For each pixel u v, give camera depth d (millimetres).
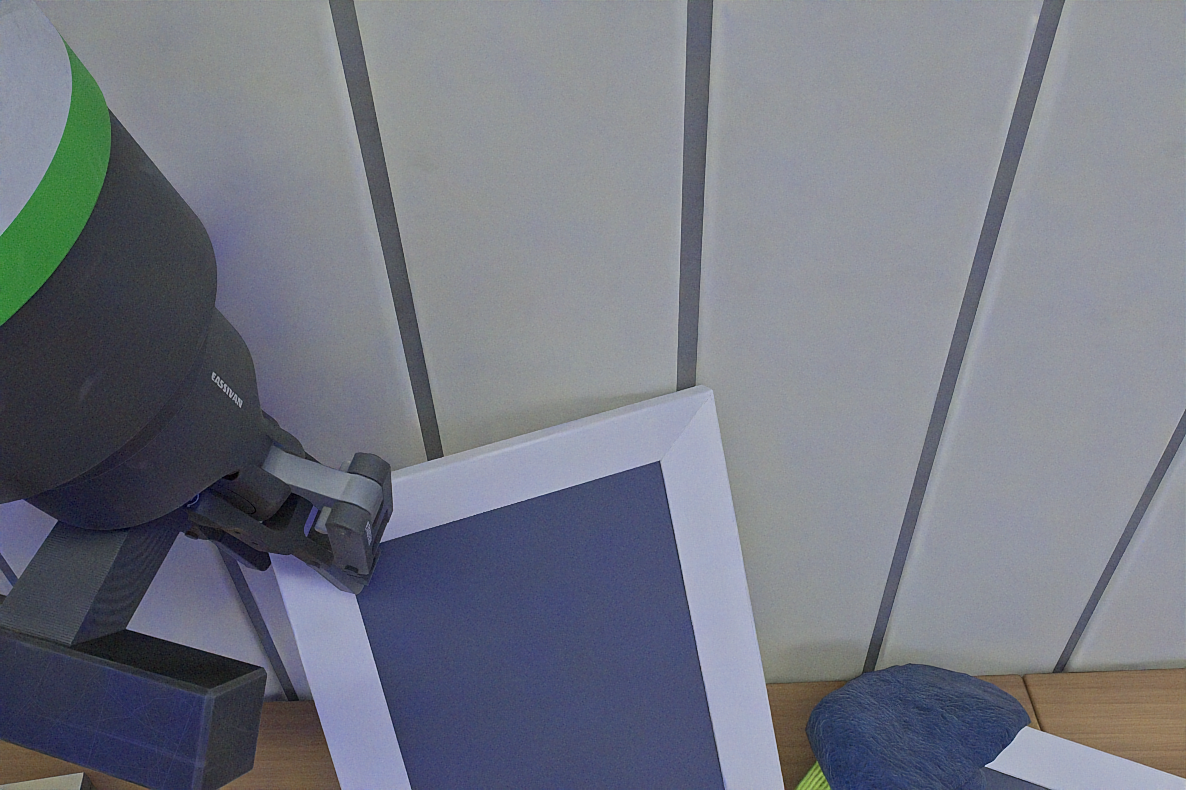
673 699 479
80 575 294
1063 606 581
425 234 398
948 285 420
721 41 346
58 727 279
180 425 277
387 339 434
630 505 454
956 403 469
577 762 472
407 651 438
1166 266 417
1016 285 422
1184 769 570
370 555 353
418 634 438
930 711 554
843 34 346
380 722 438
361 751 435
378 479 324
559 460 434
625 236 401
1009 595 572
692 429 448
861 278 417
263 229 394
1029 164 383
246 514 336
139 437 268
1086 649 612
